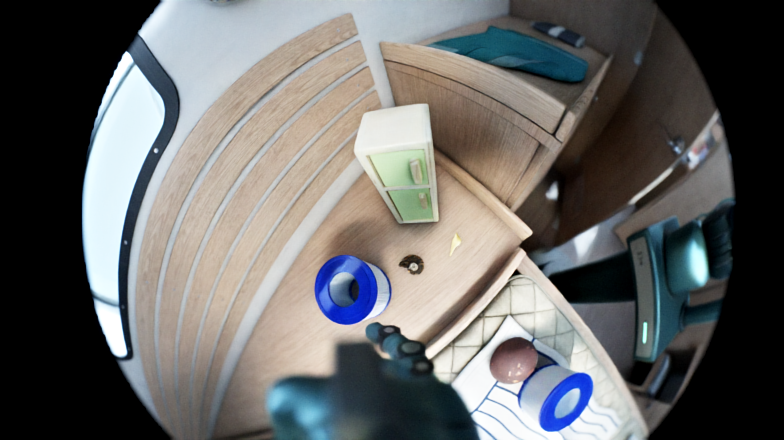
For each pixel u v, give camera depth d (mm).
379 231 361
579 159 861
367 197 397
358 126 335
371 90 313
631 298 224
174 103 59
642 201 743
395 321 290
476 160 301
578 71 202
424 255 329
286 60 152
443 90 237
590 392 92
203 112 103
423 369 83
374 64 276
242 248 233
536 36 319
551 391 121
